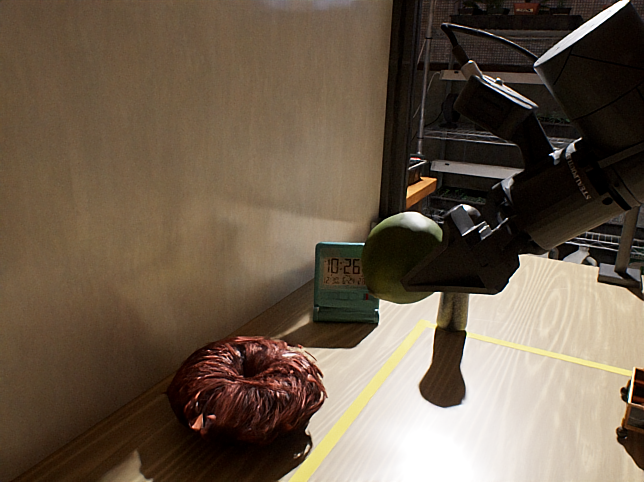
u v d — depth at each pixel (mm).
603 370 630
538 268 934
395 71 980
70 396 483
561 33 2469
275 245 746
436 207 2826
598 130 342
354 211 962
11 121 393
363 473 464
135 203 511
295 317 734
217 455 479
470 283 389
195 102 558
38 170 419
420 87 3058
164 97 520
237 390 482
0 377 420
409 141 1030
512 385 596
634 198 352
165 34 507
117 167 485
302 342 671
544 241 385
